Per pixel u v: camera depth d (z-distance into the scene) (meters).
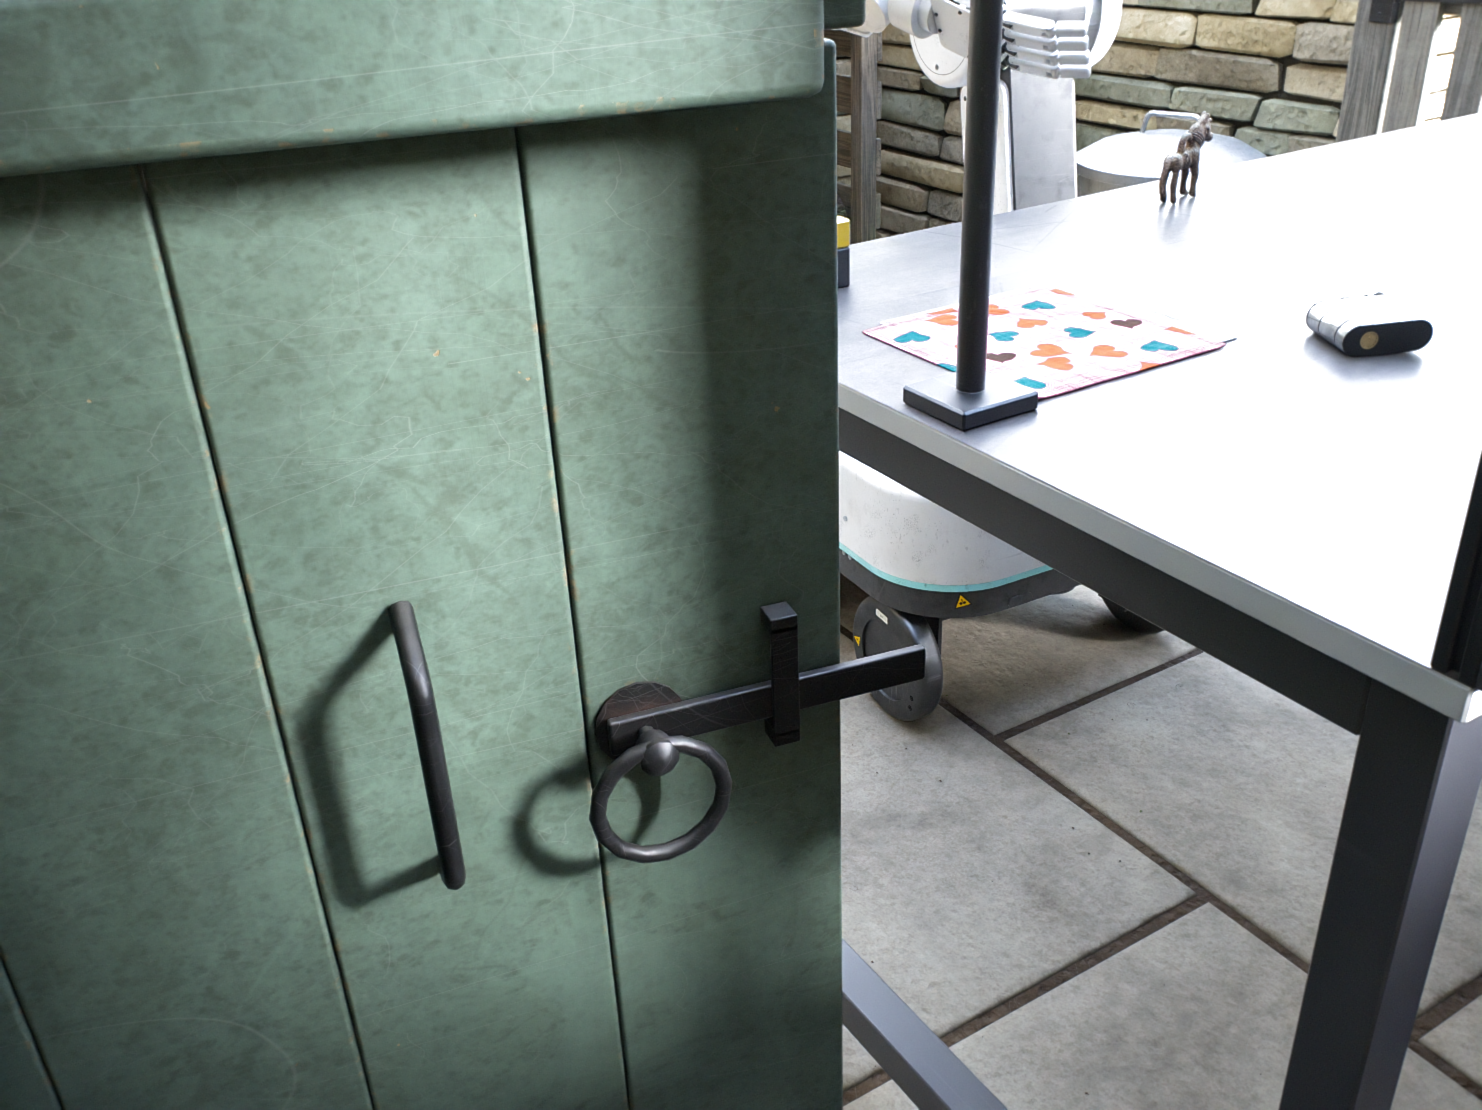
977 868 1.614
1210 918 1.524
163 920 0.682
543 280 0.607
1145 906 1.545
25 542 0.577
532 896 0.759
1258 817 1.676
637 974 0.815
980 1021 1.412
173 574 0.606
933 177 3.855
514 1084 0.818
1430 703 0.554
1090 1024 1.395
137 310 0.552
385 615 0.651
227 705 0.643
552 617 0.685
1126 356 0.888
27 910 0.653
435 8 0.497
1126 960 1.472
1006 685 1.962
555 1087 0.831
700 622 0.719
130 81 0.476
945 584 1.742
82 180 0.525
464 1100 0.809
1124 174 2.665
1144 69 3.110
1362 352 0.874
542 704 0.705
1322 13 2.683
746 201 0.625
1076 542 0.732
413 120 0.512
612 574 0.687
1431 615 0.586
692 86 0.539
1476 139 1.459
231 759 0.656
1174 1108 1.298
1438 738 0.567
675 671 0.727
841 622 2.148
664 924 0.805
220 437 0.586
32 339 0.543
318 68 0.493
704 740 0.755
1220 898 1.558
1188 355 0.886
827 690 0.754
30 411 0.555
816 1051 0.904
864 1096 1.328
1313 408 0.801
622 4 0.517
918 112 3.844
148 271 0.548
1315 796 1.708
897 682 0.770
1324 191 1.279
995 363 0.887
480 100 0.516
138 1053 0.712
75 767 0.629
